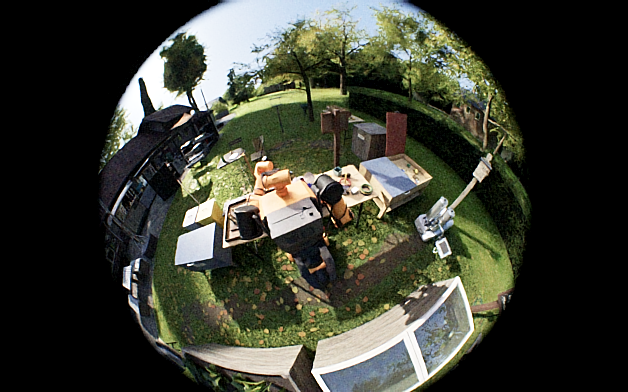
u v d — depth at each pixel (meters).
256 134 5.041
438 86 13.760
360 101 5.832
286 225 0.452
